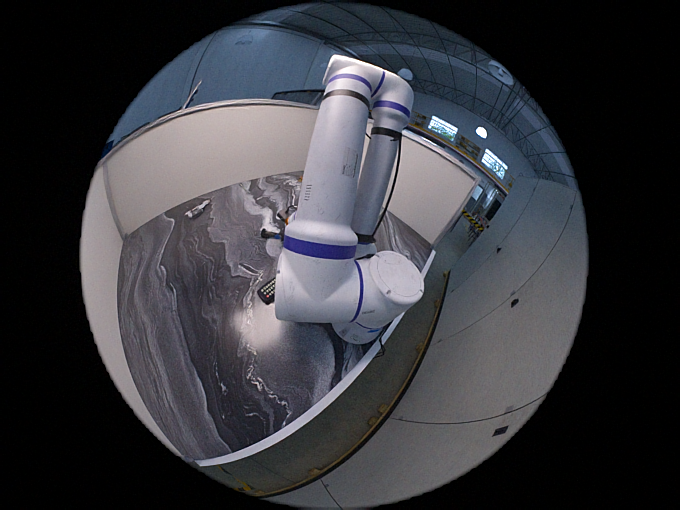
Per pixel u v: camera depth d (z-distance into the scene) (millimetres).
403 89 237
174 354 261
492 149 5959
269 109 716
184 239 557
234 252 610
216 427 160
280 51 2210
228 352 362
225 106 489
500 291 725
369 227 457
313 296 299
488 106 2950
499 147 5322
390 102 270
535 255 425
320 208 283
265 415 264
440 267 2492
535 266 401
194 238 582
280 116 818
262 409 276
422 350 1307
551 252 247
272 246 690
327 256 284
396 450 339
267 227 760
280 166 1176
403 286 344
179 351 279
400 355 1323
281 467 315
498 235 1133
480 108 3945
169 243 508
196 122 427
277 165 1147
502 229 1078
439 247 2964
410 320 1632
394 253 414
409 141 862
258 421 241
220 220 705
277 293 285
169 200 606
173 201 638
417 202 1049
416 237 1093
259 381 337
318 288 296
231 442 139
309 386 369
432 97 6773
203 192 807
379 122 322
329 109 239
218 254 577
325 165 265
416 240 1064
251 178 1055
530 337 230
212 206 758
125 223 323
